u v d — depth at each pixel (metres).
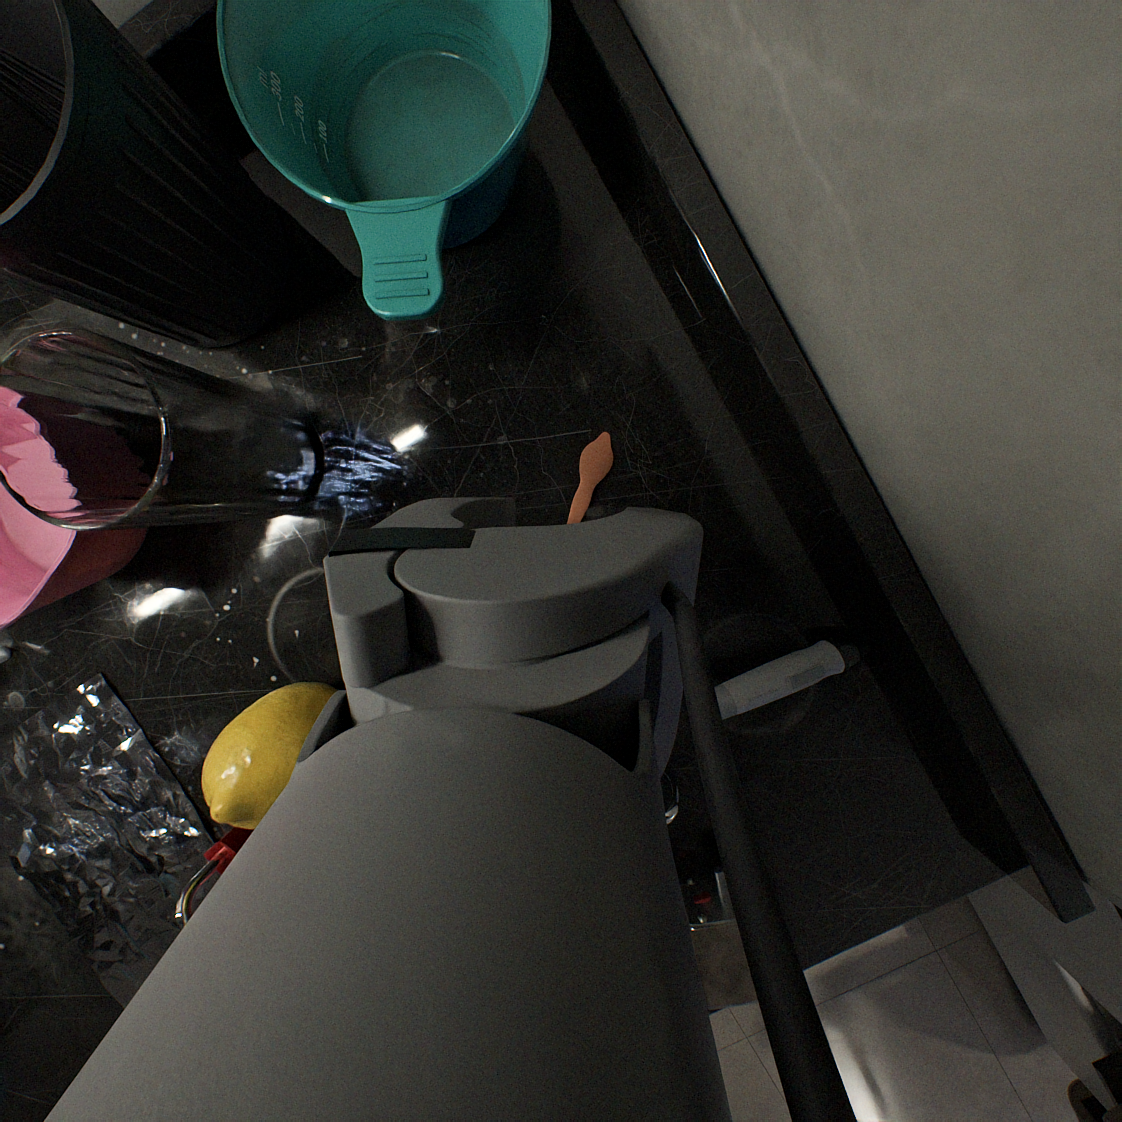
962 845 0.245
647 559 0.090
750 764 0.247
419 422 0.237
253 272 0.209
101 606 0.256
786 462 0.225
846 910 0.252
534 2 0.165
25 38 0.165
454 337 0.231
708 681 0.076
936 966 1.209
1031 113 0.093
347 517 0.244
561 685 0.071
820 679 0.221
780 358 0.196
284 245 0.226
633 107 0.189
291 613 0.251
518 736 0.056
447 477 0.239
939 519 0.180
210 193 0.177
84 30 0.132
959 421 0.148
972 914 1.189
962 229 0.117
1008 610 0.172
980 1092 1.240
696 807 0.251
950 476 0.163
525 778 0.050
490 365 0.232
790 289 0.188
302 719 0.199
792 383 0.197
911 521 0.196
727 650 0.241
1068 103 0.088
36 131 0.187
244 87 0.170
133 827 0.265
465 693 0.069
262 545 0.247
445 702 0.067
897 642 0.219
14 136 0.183
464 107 0.216
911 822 0.245
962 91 0.102
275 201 0.229
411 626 0.079
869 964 1.218
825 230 0.156
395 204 0.168
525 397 0.233
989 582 0.173
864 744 0.242
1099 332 0.102
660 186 0.196
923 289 0.135
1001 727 0.215
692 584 0.120
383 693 0.068
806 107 0.138
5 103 0.176
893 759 0.242
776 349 0.196
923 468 0.173
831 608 0.236
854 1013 1.234
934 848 0.246
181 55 0.203
